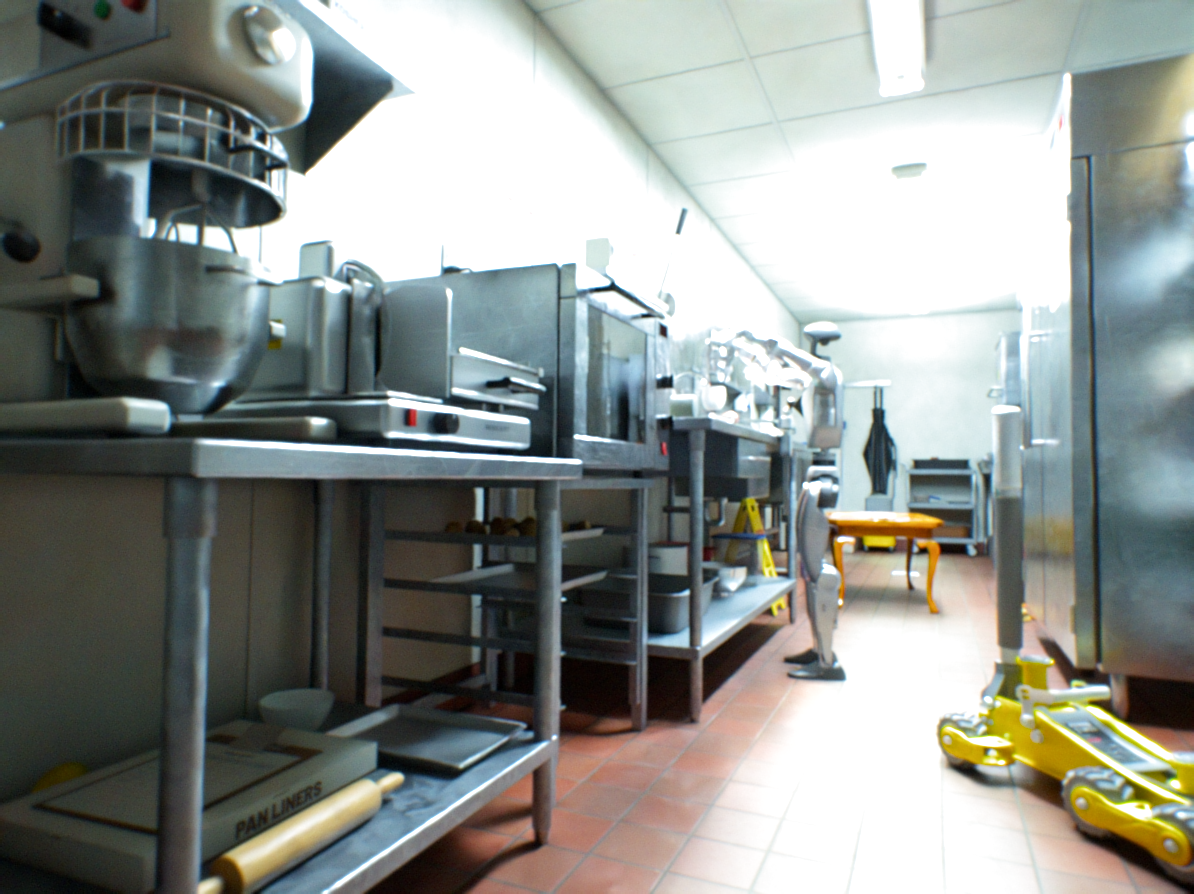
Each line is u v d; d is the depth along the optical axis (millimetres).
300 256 1363
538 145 2859
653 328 2096
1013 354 5711
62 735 1283
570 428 1633
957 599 4634
